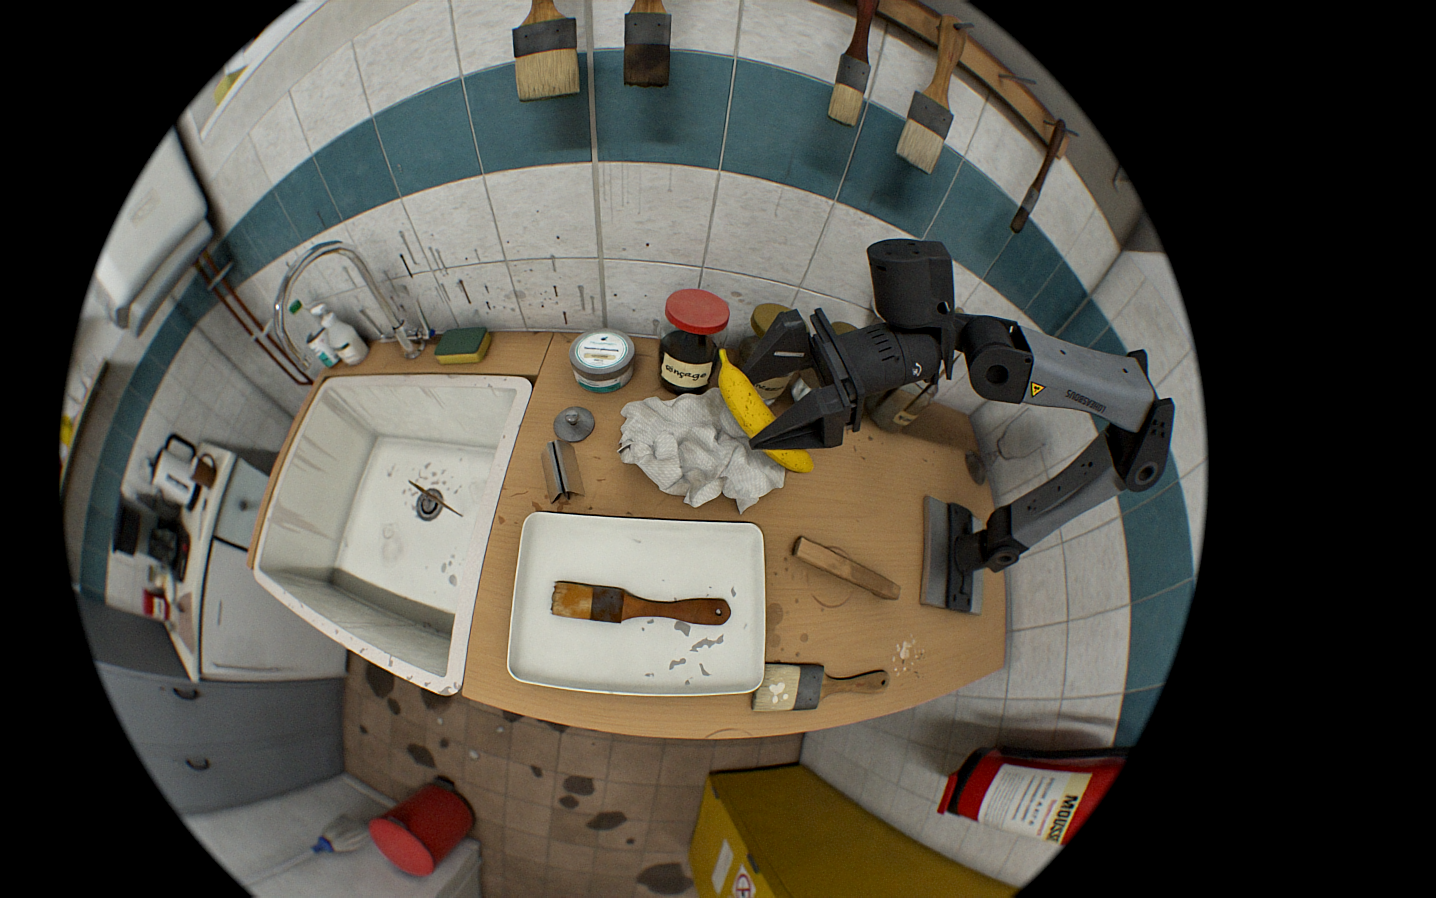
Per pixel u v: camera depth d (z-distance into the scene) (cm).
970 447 47.1
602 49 13.6
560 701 31.6
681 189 29.9
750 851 37.7
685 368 42.5
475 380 51.3
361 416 65.0
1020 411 35.0
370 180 24.2
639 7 7.3
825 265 35.0
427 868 33.7
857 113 12.6
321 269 36.9
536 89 15.4
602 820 78.3
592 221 35.3
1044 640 19.7
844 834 34.3
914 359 19.9
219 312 35.6
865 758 55.7
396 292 45.8
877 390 23.2
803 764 83.5
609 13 9.1
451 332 51.9
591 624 35.5
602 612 35.0
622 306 49.0
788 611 36.1
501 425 62.2
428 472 70.6
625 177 29.1
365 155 20.1
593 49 13.5
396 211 30.5
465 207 32.3
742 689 30.7
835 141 18.9
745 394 29.6
